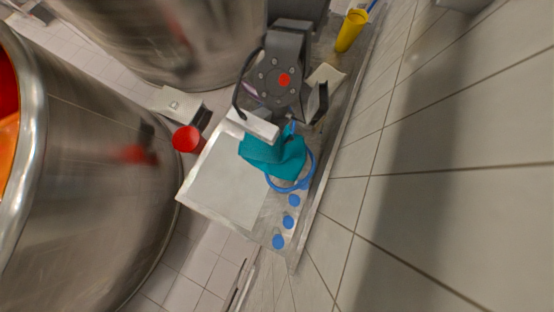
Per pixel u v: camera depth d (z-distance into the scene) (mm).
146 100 1625
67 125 639
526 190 96
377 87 379
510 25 146
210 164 507
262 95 155
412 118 218
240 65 1497
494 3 171
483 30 170
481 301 94
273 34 117
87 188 655
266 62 130
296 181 450
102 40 1117
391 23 484
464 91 162
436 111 184
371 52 562
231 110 201
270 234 451
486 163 120
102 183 717
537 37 123
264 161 439
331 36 652
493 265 96
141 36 1013
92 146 708
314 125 542
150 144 1103
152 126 1253
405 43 336
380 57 449
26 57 625
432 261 126
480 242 105
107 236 736
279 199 477
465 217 118
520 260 88
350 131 428
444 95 183
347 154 381
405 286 137
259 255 1124
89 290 707
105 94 960
